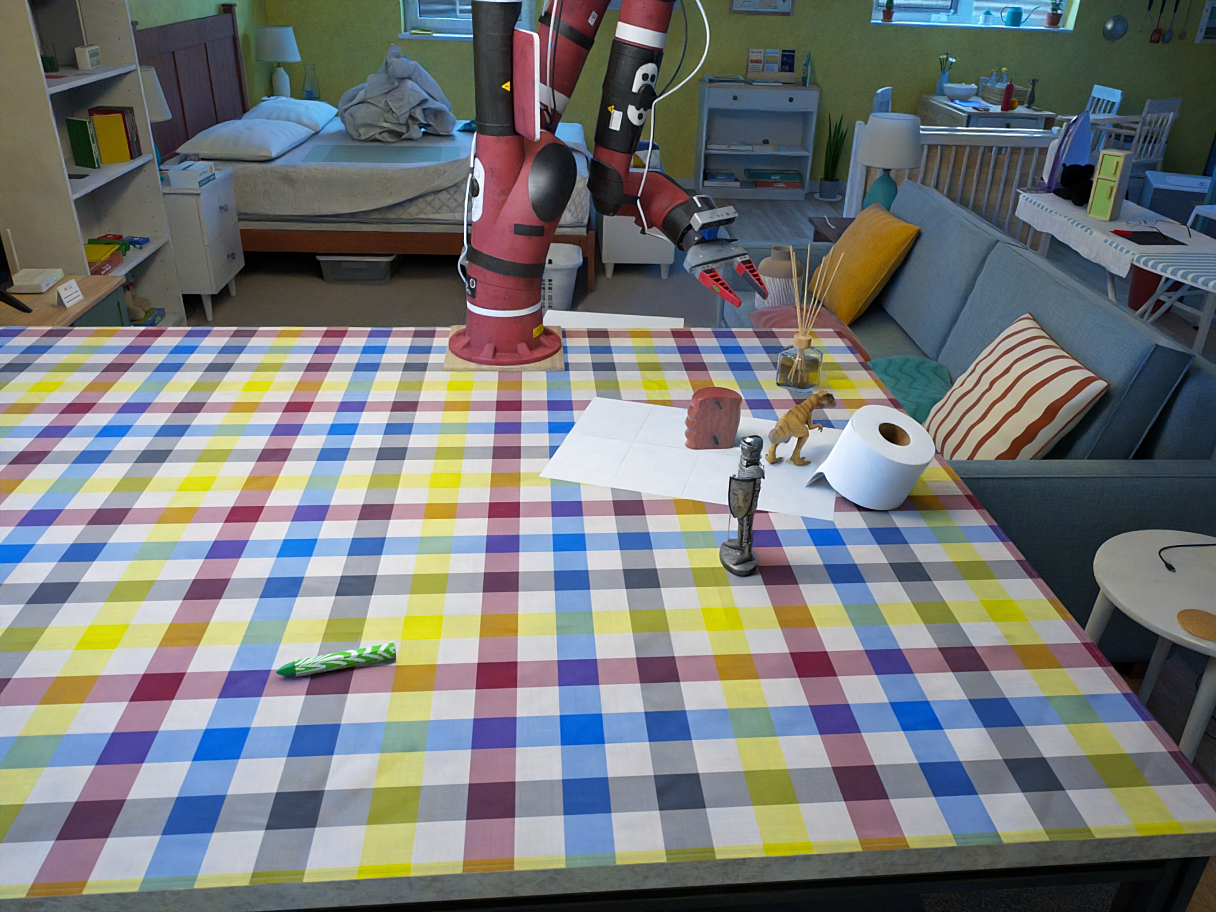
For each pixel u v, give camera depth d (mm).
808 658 1064
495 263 1697
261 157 4704
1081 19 7040
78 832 822
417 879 800
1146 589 1945
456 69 6880
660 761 920
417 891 806
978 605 1164
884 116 4105
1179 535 2138
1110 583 1959
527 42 1506
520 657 1047
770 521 1319
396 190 4787
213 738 924
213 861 802
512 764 910
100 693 973
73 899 772
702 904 864
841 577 1206
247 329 1885
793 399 1687
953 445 2405
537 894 822
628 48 1684
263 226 4831
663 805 873
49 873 786
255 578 1157
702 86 6931
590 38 1799
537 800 872
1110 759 945
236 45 5792
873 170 4752
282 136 4894
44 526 1239
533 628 1092
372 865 804
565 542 1253
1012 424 2265
